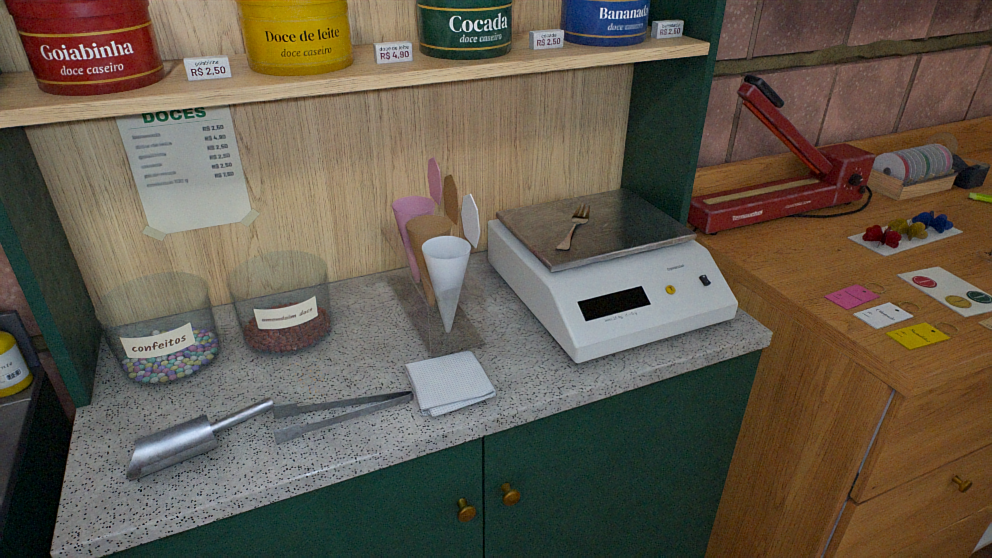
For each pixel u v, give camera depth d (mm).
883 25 1425
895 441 1017
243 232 1028
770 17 1288
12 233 724
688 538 1256
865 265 1196
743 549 1364
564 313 934
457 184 1145
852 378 1013
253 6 757
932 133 1618
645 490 1105
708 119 1352
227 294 1068
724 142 1402
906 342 986
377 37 967
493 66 861
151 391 885
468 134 1106
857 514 1101
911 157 1445
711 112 1346
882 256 1226
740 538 1365
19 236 735
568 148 1204
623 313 956
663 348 974
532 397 878
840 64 1442
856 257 1222
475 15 846
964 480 1241
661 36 1011
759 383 1212
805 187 1366
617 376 917
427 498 883
